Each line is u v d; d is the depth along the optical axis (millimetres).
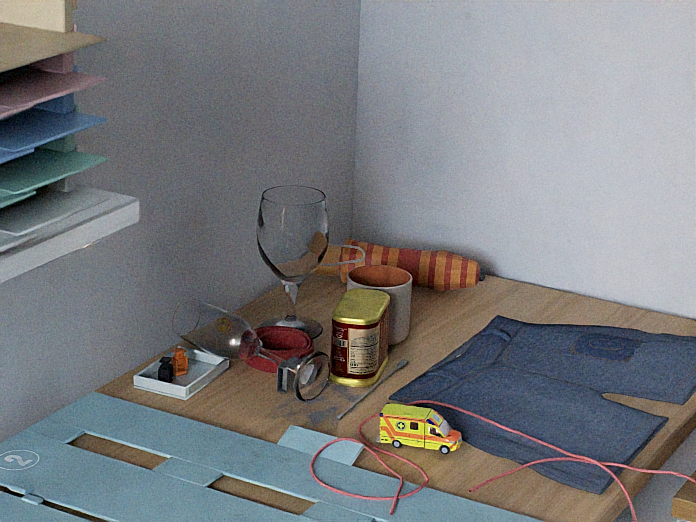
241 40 2067
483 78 2255
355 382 1949
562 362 2019
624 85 2160
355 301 1973
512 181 2278
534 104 2229
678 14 2098
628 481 1753
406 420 1792
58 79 1219
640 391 1955
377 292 2003
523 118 2243
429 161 2332
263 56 2119
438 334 2107
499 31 2224
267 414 1875
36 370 1835
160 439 1788
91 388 1933
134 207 1265
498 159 2279
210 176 2066
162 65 1930
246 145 2126
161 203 1984
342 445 1771
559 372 1992
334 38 2270
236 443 1785
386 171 2371
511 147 2264
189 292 2076
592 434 1840
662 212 2183
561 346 2068
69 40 1204
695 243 2173
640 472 1778
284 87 2180
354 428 1849
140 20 1876
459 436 1795
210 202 2078
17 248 1156
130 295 1965
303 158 2260
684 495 1814
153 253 1990
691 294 2196
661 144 2158
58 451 1754
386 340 2002
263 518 1636
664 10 2105
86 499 1660
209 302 2122
